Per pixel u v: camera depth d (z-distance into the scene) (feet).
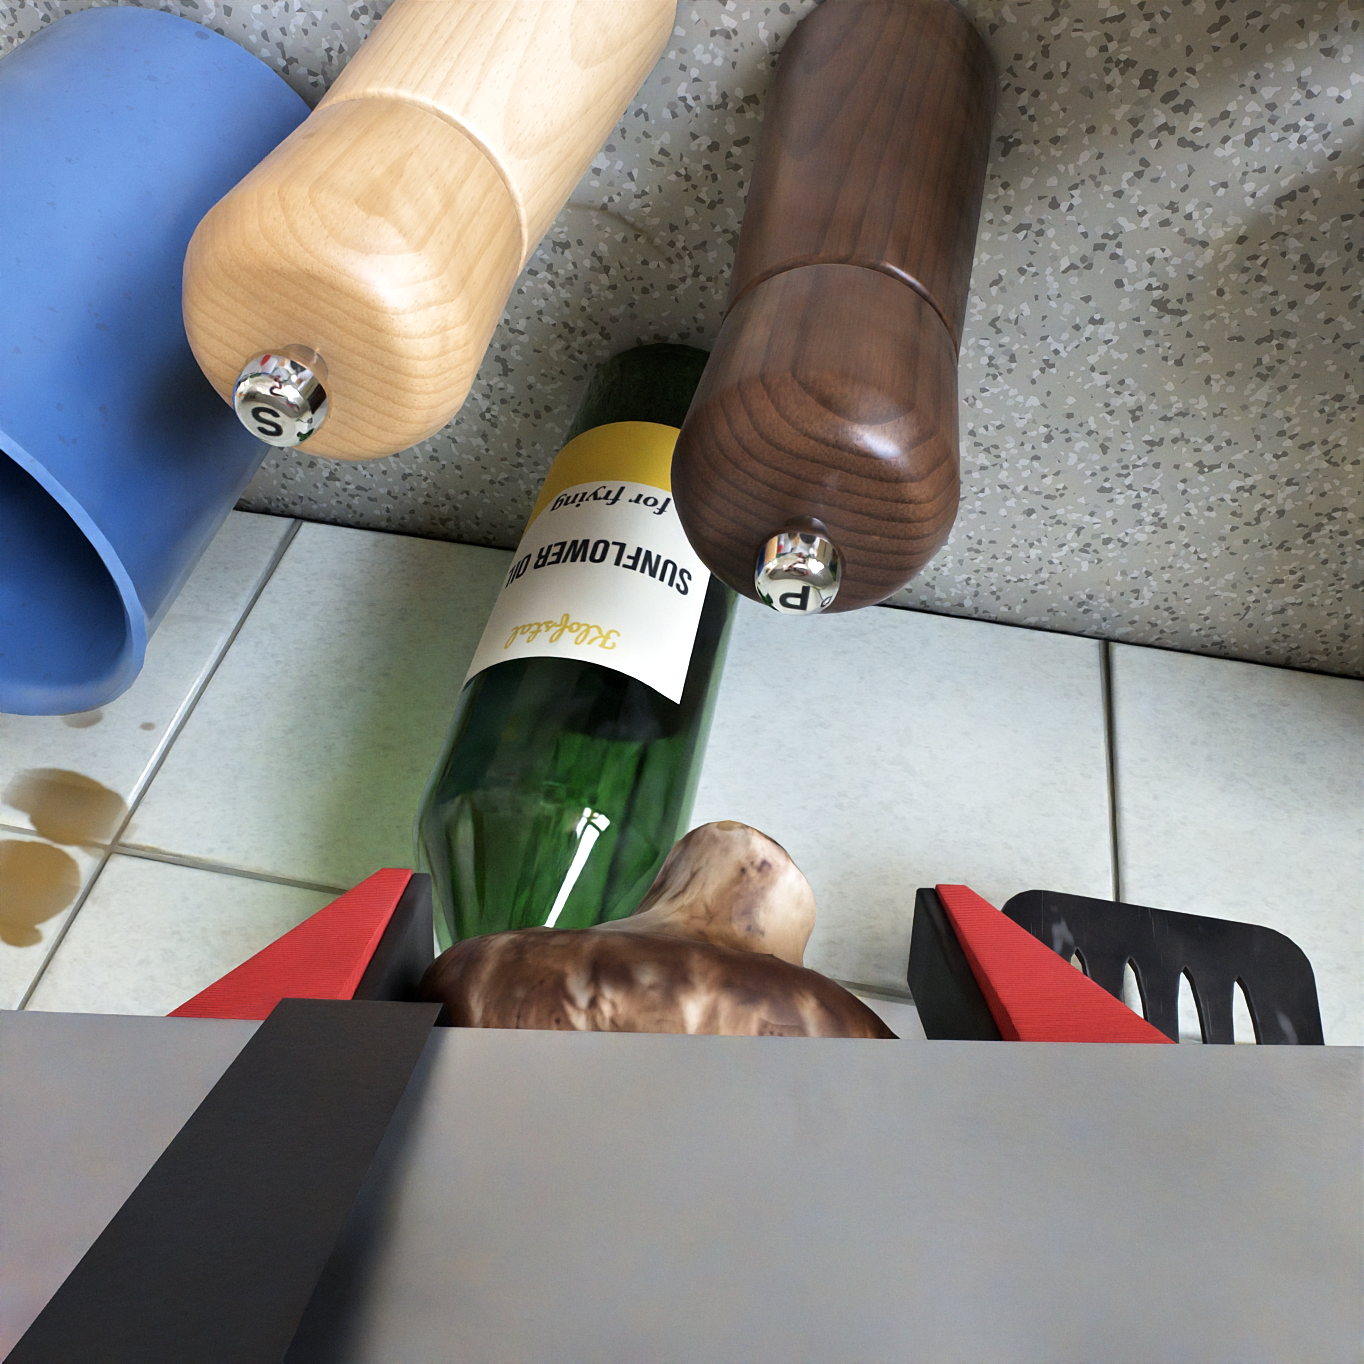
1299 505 1.187
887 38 0.821
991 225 1.025
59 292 0.789
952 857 1.174
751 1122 0.175
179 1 0.999
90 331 0.798
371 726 1.260
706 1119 0.175
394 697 1.286
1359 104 0.891
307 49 1.014
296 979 0.313
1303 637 1.321
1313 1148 0.172
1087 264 1.036
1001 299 1.078
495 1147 0.167
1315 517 1.194
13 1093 0.174
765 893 0.364
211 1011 0.294
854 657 1.339
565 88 0.724
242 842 1.164
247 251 0.550
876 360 0.592
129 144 0.882
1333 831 1.204
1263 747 1.272
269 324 0.576
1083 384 1.129
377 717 1.268
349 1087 0.167
